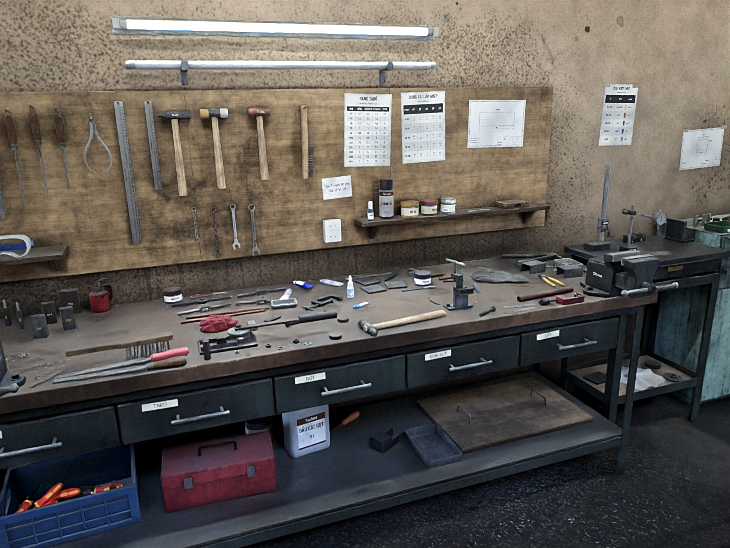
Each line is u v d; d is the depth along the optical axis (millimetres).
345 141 2370
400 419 2588
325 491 2111
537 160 2718
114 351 1789
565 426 2478
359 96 2342
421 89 2427
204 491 2032
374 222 2400
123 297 2258
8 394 1528
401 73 2414
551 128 2739
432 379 1995
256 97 2205
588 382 2879
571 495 2379
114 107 2025
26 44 1936
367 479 2174
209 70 2154
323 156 2355
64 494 2026
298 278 2491
